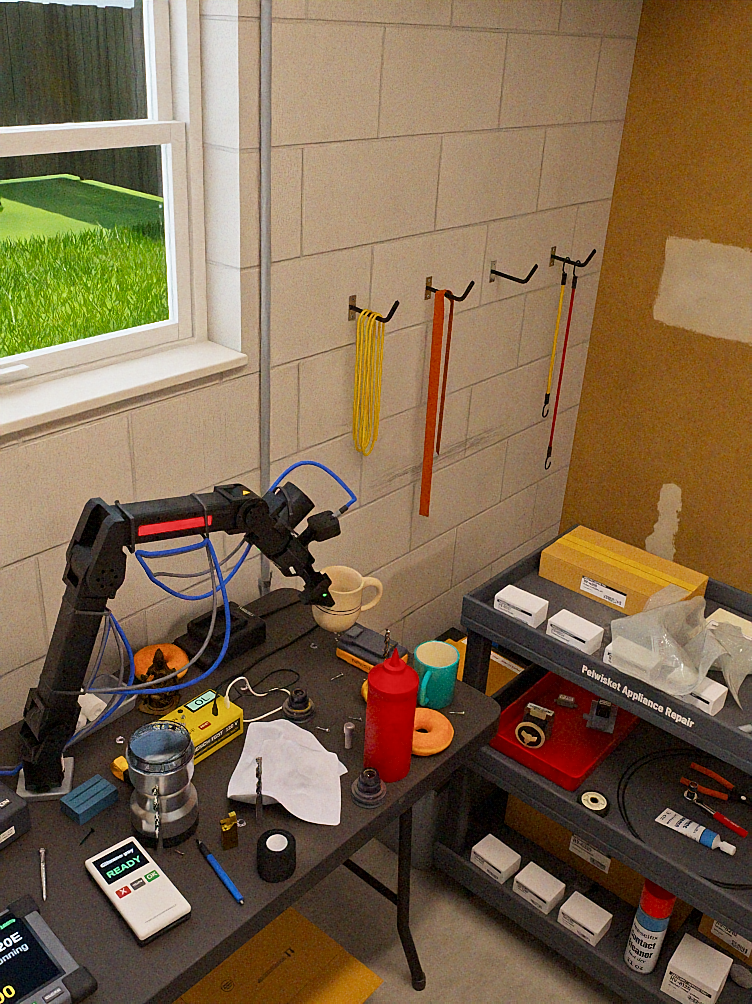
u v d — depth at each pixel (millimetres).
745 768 1532
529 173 2264
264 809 1465
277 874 1335
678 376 2643
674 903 1845
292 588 2025
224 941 1259
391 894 1906
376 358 1973
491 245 2249
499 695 2107
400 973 2046
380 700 1458
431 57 1869
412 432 2270
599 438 2878
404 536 2402
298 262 1791
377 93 1792
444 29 1869
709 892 1662
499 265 2303
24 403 1488
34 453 1499
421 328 2154
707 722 1553
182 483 1763
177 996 1219
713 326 2530
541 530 2994
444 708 1702
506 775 1916
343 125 1755
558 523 3072
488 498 2663
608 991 2031
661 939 1879
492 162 2139
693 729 1576
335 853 1407
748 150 2326
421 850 2257
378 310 2017
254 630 1809
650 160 2499
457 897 2233
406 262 2032
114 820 1429
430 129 1942
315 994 1847
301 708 1642
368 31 1720
